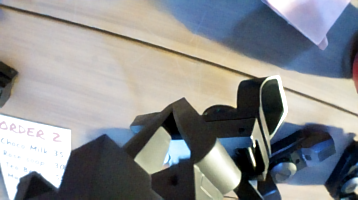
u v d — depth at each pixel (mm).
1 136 244
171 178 82
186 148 139
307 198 320
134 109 241
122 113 242
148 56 219
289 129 263
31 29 199
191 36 213
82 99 233
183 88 234
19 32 199
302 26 181
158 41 213
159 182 83
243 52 222
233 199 307
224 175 86
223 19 208
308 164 256
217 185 87
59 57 213
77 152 55
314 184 308
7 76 203
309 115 256
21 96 227
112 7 198
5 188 284
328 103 259
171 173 83
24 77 219
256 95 143
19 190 58
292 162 250
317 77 237
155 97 236
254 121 127
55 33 203
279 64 229
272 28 213
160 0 198
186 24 208
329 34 217
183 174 80
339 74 237
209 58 223
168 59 221
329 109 255
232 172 88
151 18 204
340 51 225
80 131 248
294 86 240
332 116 260
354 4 204
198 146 86
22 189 57
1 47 203
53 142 250
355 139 279
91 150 52
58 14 196
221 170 85
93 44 210
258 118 131
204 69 227
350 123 266
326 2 172
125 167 54
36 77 220
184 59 222
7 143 248
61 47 209
